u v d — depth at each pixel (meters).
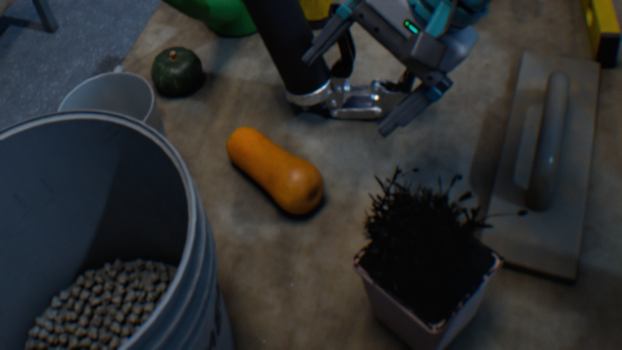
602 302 0.517
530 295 0.542
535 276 0.554
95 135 0.562
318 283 0.609
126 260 0.677
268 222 0.680
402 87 0.704
